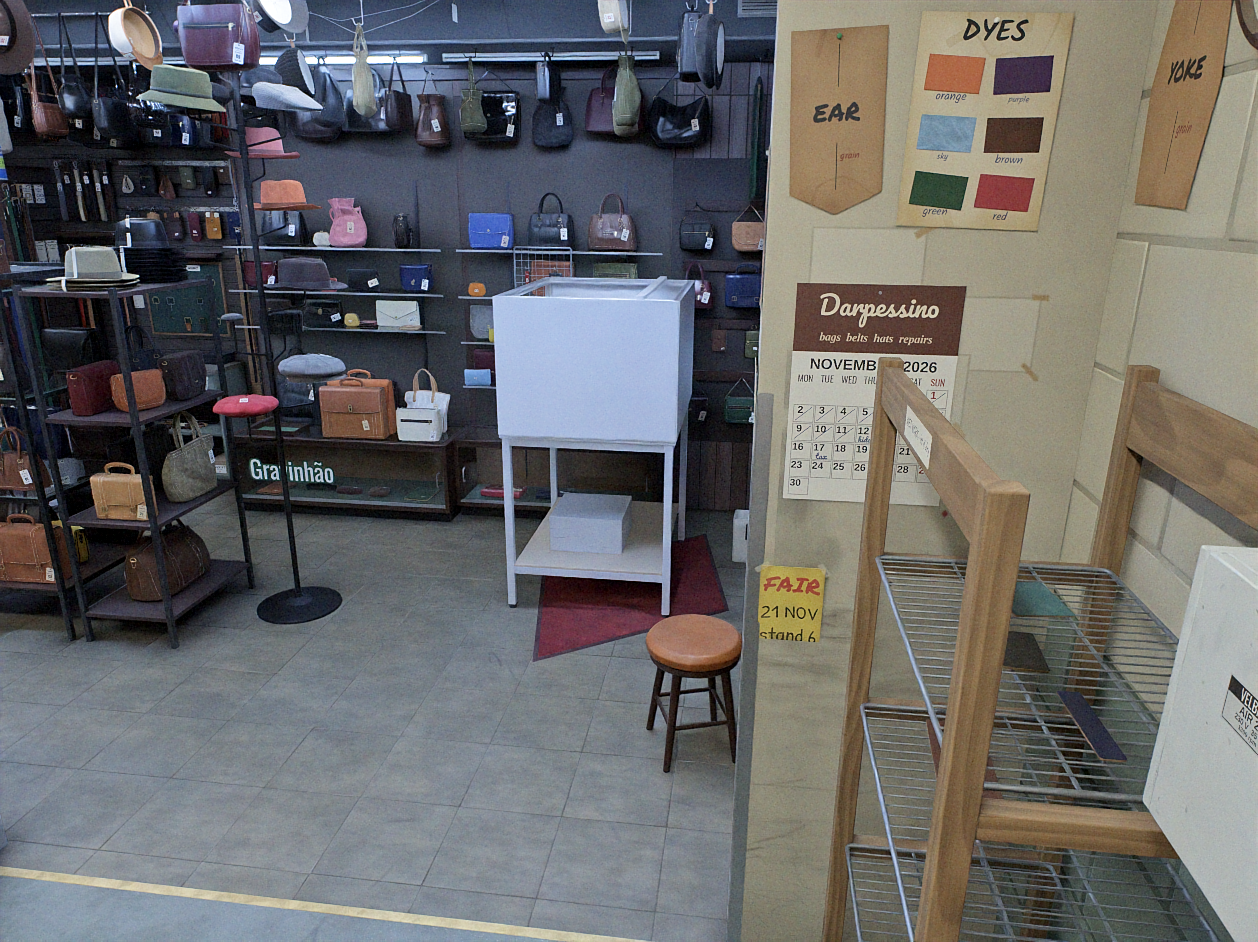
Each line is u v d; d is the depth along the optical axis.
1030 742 1.767
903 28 1.416
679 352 3.584
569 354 3.609
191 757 2.943
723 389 5.098
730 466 5.243
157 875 2.427
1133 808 1.229
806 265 1.551
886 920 1.970
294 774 2.859
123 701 3.261
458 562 4.539
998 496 0.717
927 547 1.684
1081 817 0.814
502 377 3.678
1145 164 1.369
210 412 5.858
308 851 2.523
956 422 1.602
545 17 4.190
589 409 3.671
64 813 2.667
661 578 3.888
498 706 3.253
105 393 3.500
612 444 3.723
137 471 3.736
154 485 3.857
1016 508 0.718
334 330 5.302
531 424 3.727
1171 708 0.636
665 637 2.870
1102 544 1.351
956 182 1.472
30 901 2.333
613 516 4.080
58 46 4.603
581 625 3.869
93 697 3.285
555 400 3.679
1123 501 1.324
